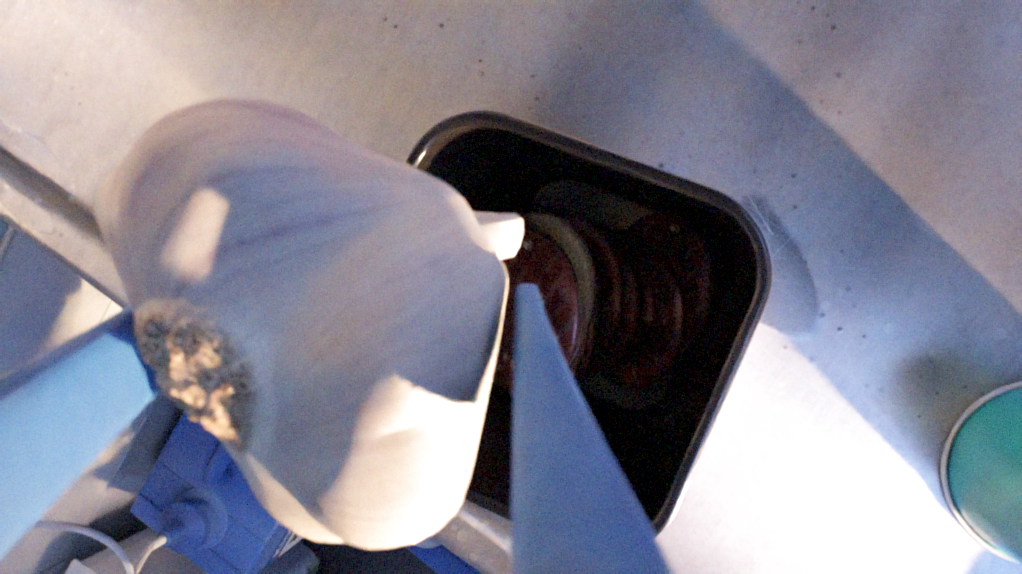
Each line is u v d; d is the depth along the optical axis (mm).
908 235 383
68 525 789
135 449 1180
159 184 97
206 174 95
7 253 730
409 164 239
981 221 375
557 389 80
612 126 414
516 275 333
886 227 385
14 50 501
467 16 429
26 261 757
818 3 387
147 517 1117
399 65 440
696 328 341
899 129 381
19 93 502
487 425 303
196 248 97
